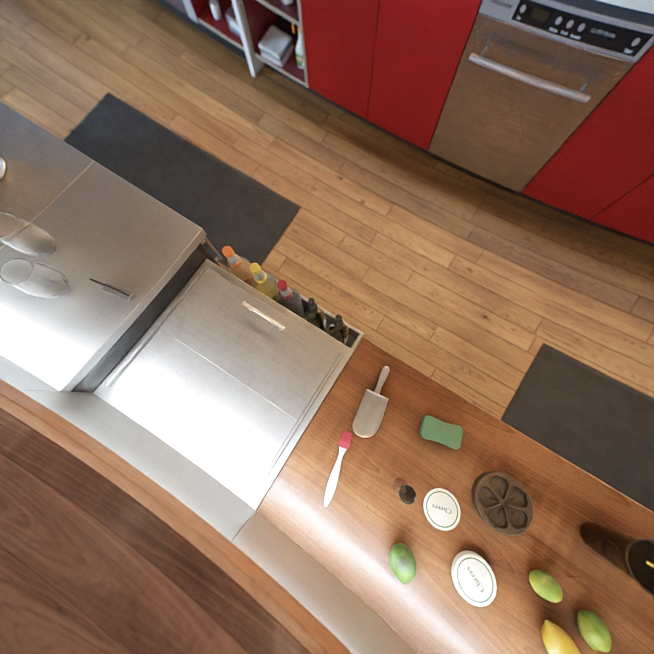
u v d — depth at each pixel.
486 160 1.787
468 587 0.800
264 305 0.997
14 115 1.065
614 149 1.494
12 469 0.642
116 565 0.597
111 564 0.598
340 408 0.923
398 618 0.806
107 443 0.748
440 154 1.905
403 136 1.961
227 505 0.799
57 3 2.381
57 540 0.611
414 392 0.928
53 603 0.591
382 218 1.973
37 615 0.588
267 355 0.957
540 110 1.488
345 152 2.094
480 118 1.634
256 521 0.816
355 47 1.721
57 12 2.366
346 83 1.903
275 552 0.747
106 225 0.976
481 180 2.001
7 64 2.275
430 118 1.782
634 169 1.523
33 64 2.278
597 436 1.634
